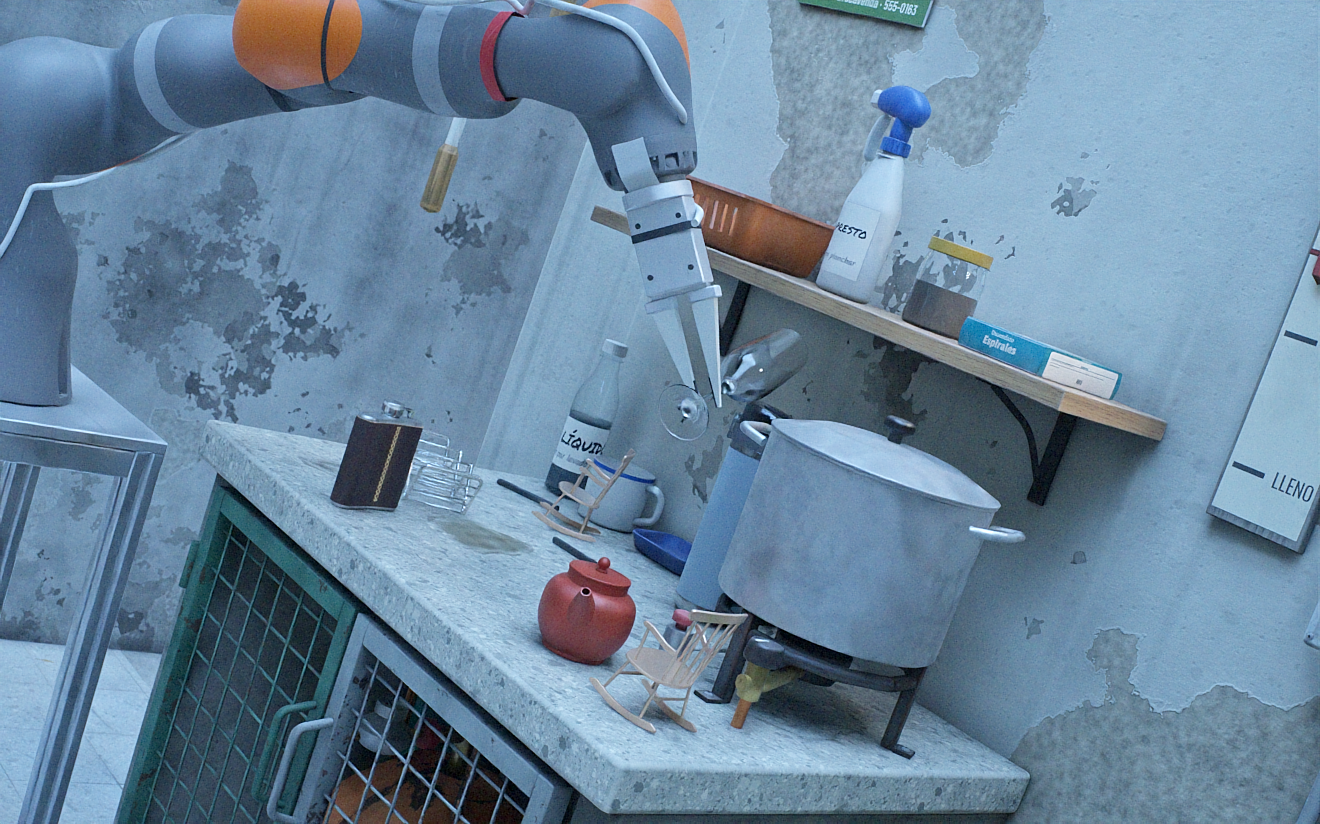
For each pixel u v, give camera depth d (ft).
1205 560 5.282
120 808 6.776
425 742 6.576
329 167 10.981
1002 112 6.212
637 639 5.570
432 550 5.765
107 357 10.464
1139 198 5.693
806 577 5.022
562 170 12.137
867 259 6.075
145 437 6.666
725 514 6.009
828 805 4.964
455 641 5.002
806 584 5.022
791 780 4.813
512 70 5.192
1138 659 5.406
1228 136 5.463
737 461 5.996
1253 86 5.418
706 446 7.135
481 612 5.246
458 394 12.245
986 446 6.020
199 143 10.363
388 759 7.374
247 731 6.858
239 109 6.100
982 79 6.311
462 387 12.246
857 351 6.571
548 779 4.611
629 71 5.048
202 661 6.612
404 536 5.816
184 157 10.333
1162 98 5.684
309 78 5.607
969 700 5.889
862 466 4.957
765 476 5.208
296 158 10.811
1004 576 5.866
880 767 5.100
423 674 5.123
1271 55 5.384
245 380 11.131
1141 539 5.473
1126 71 5.815
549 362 8.066
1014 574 5.835
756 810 4.763
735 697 5.303
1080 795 5.482
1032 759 5.649
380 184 11.260
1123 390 5.621
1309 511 4.984
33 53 6.233
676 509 7.211
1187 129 5.588
